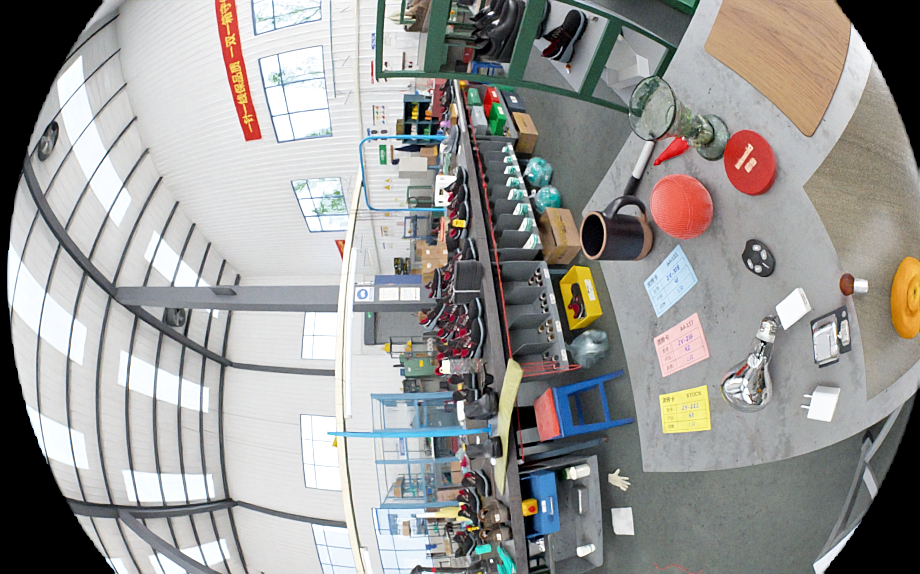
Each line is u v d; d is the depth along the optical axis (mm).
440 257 6911
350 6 3518
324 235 9806
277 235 9331
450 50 4839
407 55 4821
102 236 2881
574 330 2152
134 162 3744
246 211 7935
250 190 7217
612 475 1459
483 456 1337
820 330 121
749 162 221
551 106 2299
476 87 3036
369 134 6532
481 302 1693
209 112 4459
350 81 5122
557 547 1242
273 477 7732
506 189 2209
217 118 4725
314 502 7678
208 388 7861
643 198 470
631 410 1428
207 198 6878
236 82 4106
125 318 3954
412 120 6092
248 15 2790
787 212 188
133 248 4403
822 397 107
